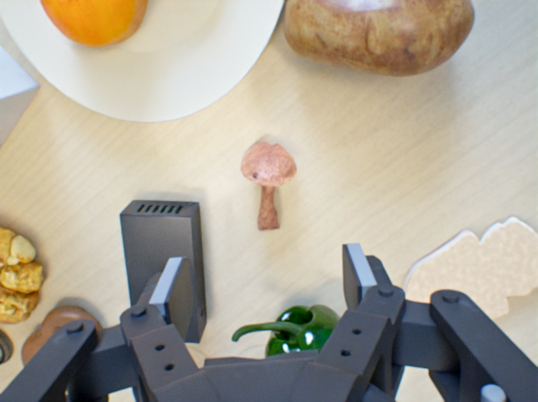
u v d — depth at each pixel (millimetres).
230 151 334
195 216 335
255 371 120
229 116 326
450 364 141
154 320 145
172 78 309
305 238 350
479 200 328
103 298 385
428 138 317
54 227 368
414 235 341
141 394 128
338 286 360
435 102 309
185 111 310
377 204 336
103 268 375
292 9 269
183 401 99
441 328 136
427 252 344
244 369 121
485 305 343
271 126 325
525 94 302
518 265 330
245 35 294
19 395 118
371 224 341
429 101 309
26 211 365
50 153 348
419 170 325
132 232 331
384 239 344
